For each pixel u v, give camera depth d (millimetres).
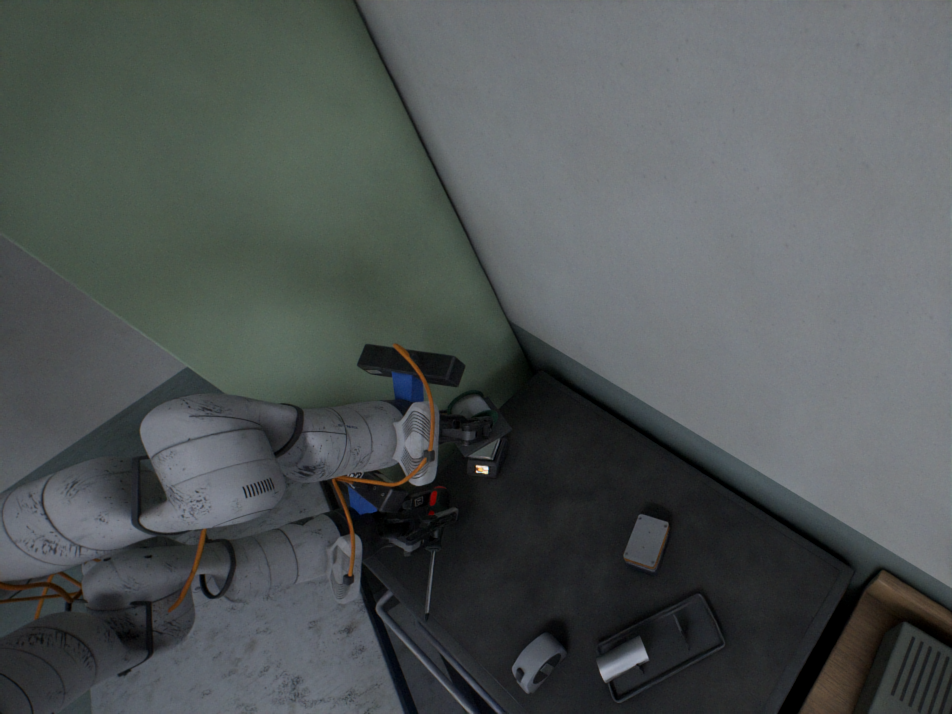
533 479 855
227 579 514
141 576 458
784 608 714
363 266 686
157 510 361
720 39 330
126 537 369
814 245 400
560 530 803
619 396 889
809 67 308
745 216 422
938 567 630
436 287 794
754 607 718
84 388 860
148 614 455
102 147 449
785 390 564
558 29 405
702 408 722
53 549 356
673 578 749
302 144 565
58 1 394
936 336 389
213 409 375
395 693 823
